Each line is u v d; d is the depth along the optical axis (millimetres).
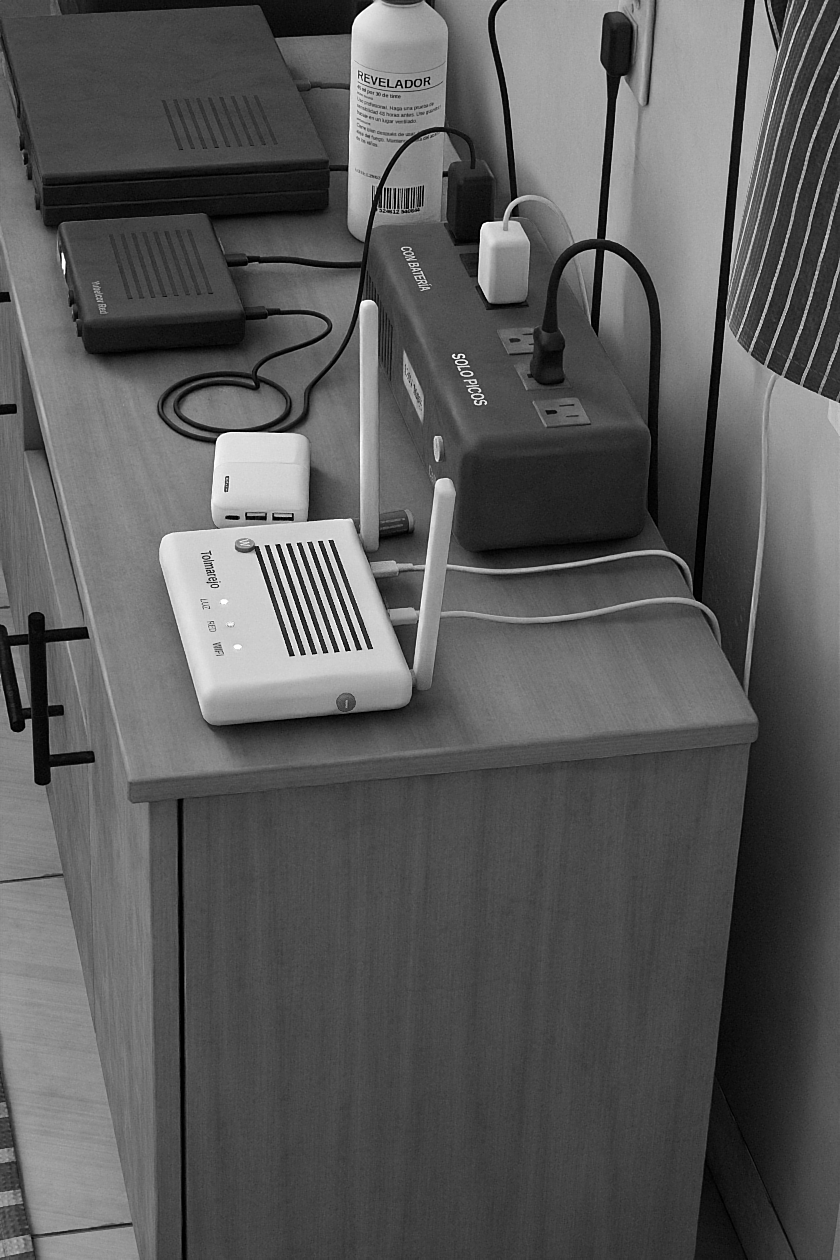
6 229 2300
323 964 1847
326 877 1813
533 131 2491
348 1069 1895
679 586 1919
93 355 2142
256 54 2469
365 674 1774
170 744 1762
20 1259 2134
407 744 1770
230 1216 1939
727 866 1872
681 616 1891
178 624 1835
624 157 2240
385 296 2076
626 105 2223
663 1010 1923
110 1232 2176
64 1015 2367
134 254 2205
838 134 1511
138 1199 2024
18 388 2406
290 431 2063
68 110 2368
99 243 2218
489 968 1876
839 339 1559
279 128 2353
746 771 1836
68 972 2409
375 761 1761
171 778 1738
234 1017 1854
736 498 2050
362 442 1885
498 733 1782
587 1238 2014
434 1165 1952
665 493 2212
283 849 1795
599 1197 1997
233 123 2357
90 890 2172
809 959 1984
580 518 1929
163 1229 1934
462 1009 1888
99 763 2025
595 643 1863
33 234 2294
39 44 2472
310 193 2323
